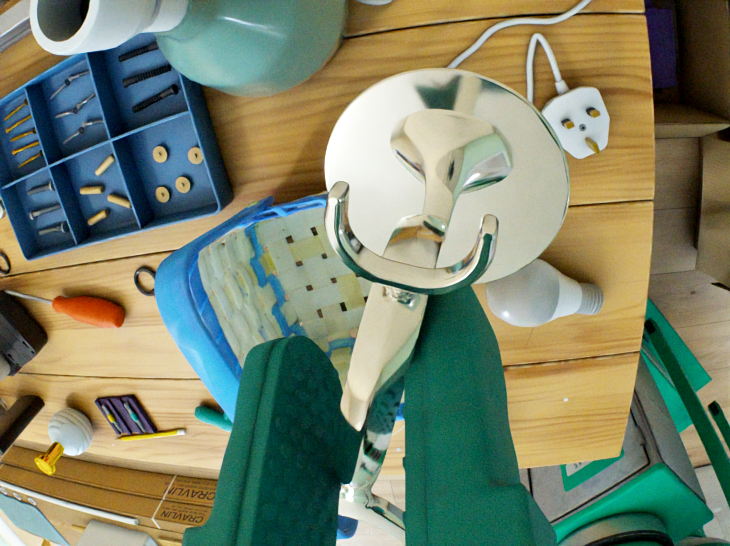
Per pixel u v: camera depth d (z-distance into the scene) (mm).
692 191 1052
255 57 260
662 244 1130
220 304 371
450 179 151
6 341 531
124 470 1918
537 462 529
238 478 73
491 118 146
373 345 73
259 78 283
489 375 76
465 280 68
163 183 433
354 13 346
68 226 468
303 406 91
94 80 369
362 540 1883
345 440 76
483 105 144
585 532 521
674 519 517
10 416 586
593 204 389
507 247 176
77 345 559
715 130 792
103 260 493
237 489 71
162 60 379
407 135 156
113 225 463
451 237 180
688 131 816
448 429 62
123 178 409
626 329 434
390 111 154
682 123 755
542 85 350
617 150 362
